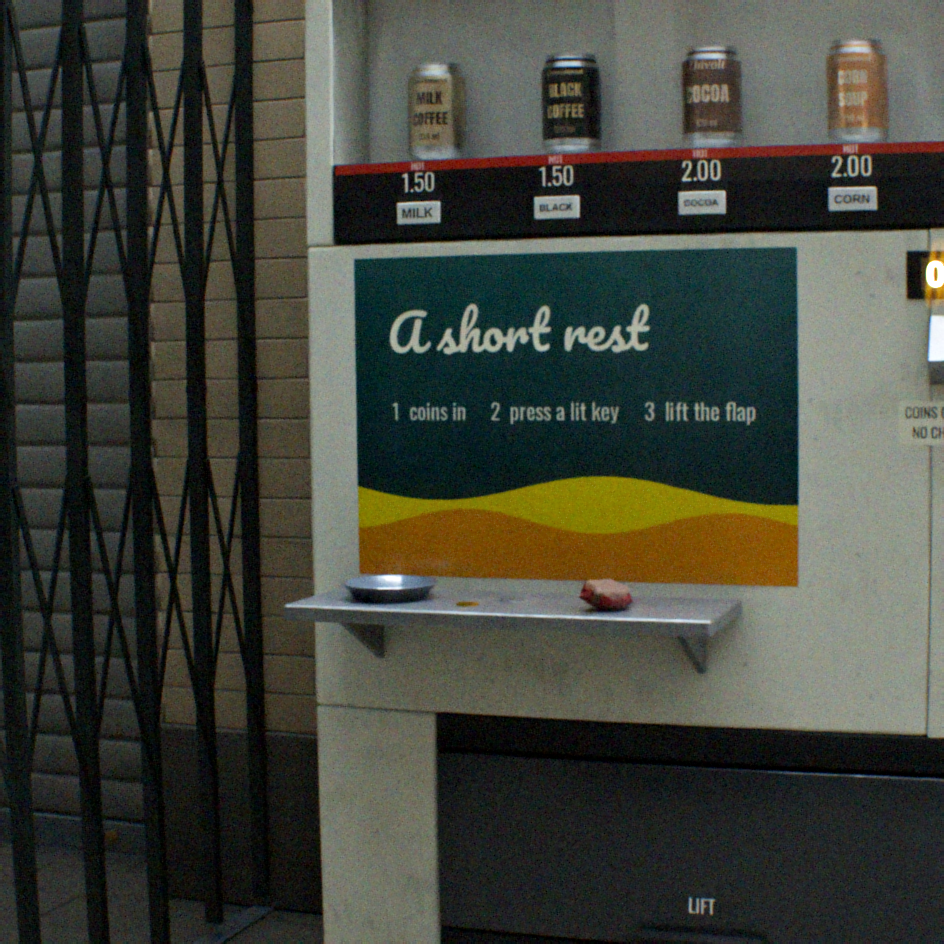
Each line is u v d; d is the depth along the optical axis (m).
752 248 1.862
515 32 2.046
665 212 1.889
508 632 1.985
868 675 1.853
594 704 1.957
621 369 1.920
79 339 2.330
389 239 2.117
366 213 2.004
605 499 1.936
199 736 2.694
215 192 2.738
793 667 1.880
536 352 1.950
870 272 1.823
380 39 2.103
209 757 2.675
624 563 1.934
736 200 1.863
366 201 2.003
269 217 2.799
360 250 2.012
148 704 2.526
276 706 2.856
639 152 1.893
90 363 3.157
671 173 1.884
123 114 3.097
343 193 2.011
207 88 2.640
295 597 2.830
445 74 1.997
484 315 1.967
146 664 2.522
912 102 1.901
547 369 1.947
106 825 3.196
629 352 1.915
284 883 2.868
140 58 2.459
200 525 2.666
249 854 2.886
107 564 2.397
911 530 1.828
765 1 1.947
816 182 1.833
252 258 2.803
